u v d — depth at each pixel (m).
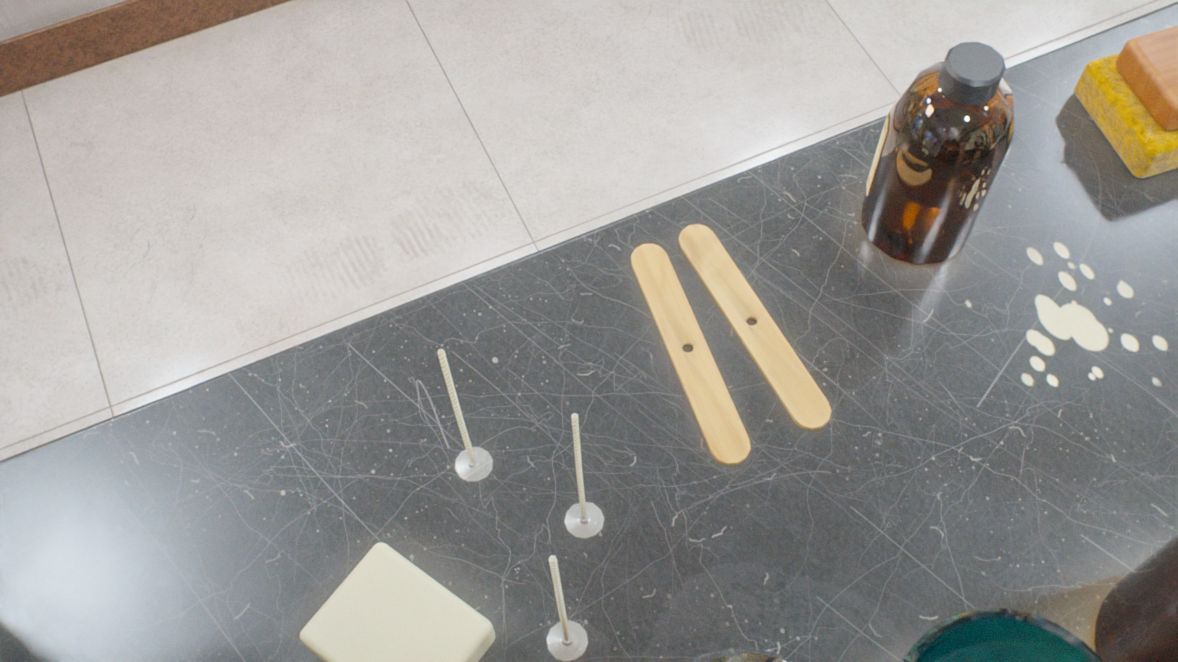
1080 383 0.472
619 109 1.734
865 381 0.475
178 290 1.594
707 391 0.471
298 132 1.726
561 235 1.624
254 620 0.432
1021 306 0.490
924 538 0.441
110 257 1.624
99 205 1.669
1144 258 0.501
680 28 1.811
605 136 1.709
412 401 0.475
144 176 1.693
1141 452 0.456
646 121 1.721
